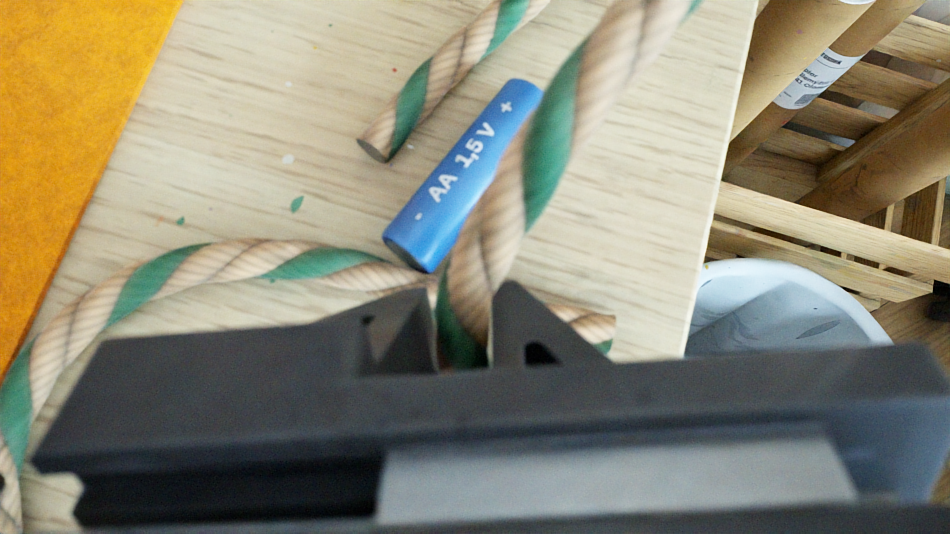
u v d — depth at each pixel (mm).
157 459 72
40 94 173
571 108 96
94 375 79
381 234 173
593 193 180
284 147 177
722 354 71
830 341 690
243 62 182
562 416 67
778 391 66
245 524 72
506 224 104
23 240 165
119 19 179
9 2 178
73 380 160
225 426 71
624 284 175
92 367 80
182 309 166
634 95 187
